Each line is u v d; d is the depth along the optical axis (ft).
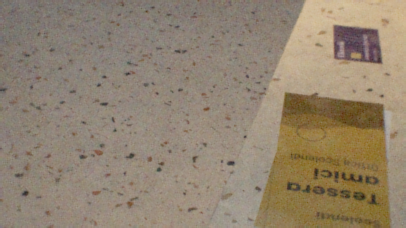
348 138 2.356
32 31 9.219
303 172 2.200
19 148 7.247
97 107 7.908
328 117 2.449
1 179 6.847
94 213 6.533
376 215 2.059
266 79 8.569
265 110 2.475
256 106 8.089
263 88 8.403
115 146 7.356
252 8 10.086
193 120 7.803
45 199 6.651
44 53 8.788
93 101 7.999
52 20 9.488
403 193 2.154
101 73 8.483
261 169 2.211
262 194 2.116
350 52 2.828
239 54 9.019
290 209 2.060
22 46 8.897
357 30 2.984
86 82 8.307
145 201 6.701
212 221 2.011
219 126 7.738
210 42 9.230
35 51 8.816
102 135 7.497
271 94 2.559
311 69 2.715
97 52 8.875
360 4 3.196
